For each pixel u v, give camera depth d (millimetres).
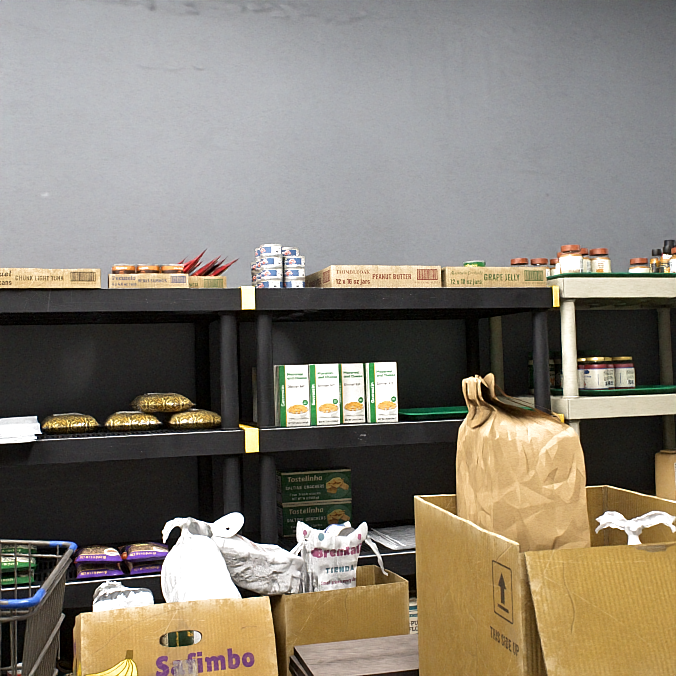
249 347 3223
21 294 2444
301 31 3330
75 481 3036
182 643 1998
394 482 3354
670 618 1375
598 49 3683
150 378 3120
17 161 3029
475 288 2823
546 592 1362
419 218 3429
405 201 3416
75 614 3017
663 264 3333
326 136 3339
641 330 3681
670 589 1394
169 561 2266
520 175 3558
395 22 3437
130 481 3086
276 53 3299
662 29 3774
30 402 3007
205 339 3095
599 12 3692
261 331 2646
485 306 2830
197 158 3200
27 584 2456
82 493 3040
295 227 3290
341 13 3377
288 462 3244
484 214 3506
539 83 3600
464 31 3517
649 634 1360
